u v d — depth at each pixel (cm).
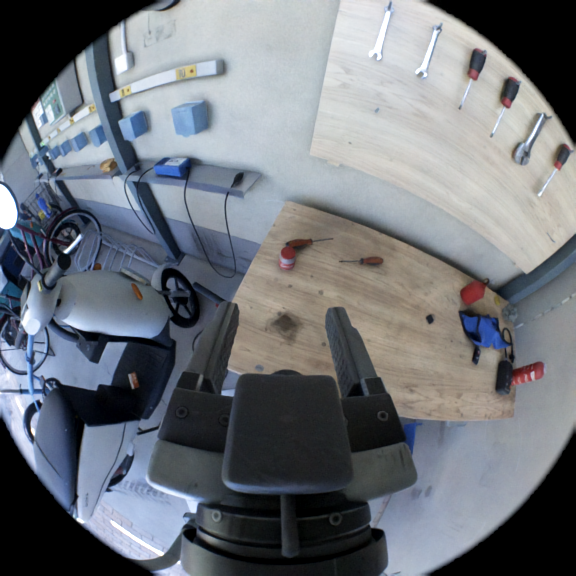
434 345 46.3
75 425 29.7
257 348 42.1
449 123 28.2
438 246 68.3
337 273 53.2
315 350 43.3
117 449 45.3
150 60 25.2
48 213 62.5
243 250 119.8
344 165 56.4
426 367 43.3
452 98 22.0
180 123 52.9
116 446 45.1
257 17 16.8
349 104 35.7
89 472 24.7
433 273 58.3
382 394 5.9
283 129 50.9
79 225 154.4
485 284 46.1
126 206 113.5
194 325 115.3
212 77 36.0
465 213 47.3
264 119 48.9
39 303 20.7
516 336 55.7
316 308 47.9
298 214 62.1
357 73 27.3
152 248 149.3
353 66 25.9
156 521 49.1
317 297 49.3
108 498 44.6
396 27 11.8
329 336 11.4
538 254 37.6
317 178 64.2
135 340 62.5
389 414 5.2
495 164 28.8
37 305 20.3
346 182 61.8
